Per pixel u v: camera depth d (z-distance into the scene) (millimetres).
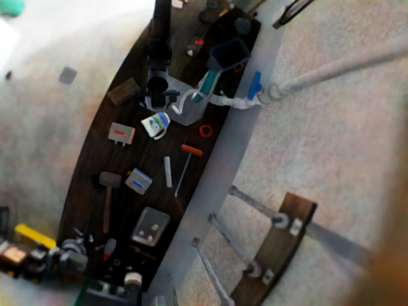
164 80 402
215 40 778
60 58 1314
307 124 298
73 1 1274
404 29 114
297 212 225
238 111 695
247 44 824
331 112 245
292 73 406
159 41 371
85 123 1433
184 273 497
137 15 1479
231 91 810
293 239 207
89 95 1427
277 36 580
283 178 311
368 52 123
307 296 148
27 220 1280
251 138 505
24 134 1260
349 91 214
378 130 152
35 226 1307
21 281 927
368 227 126
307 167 262
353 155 182
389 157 129
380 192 128
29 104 1259
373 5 167
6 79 1151
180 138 760
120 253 711
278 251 220
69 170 1409
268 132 428
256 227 318
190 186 781
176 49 733
